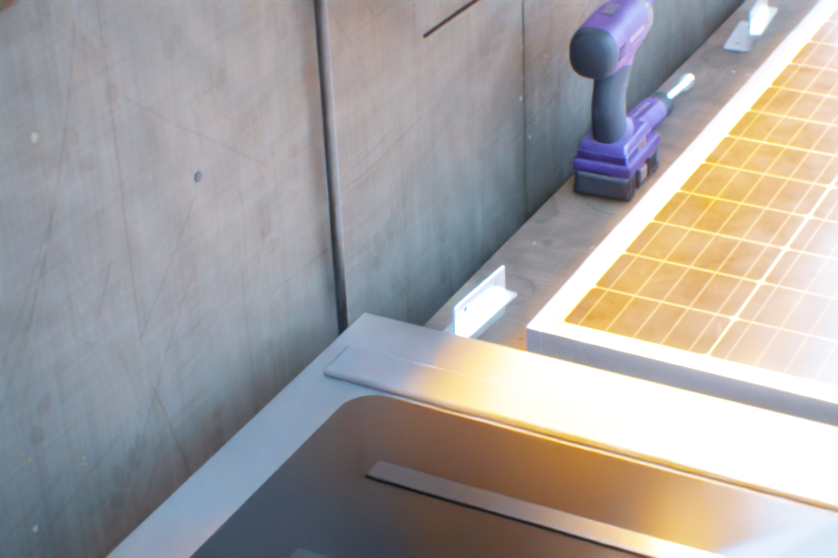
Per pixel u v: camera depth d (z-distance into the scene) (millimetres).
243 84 1625
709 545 1334
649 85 2543
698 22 2671
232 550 1351
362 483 1417
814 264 1916
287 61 1682
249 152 1657
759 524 1353
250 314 1718
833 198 2039
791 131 2188
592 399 1664
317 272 1815
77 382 1496
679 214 2021
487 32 2046
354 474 1427
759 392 1731
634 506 1378
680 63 2638
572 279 1904
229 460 1605
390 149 1898
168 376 1615
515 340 1926
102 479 1557
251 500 1403
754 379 1731
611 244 1965
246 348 1724
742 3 2836
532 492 1398
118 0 1439
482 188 2121
